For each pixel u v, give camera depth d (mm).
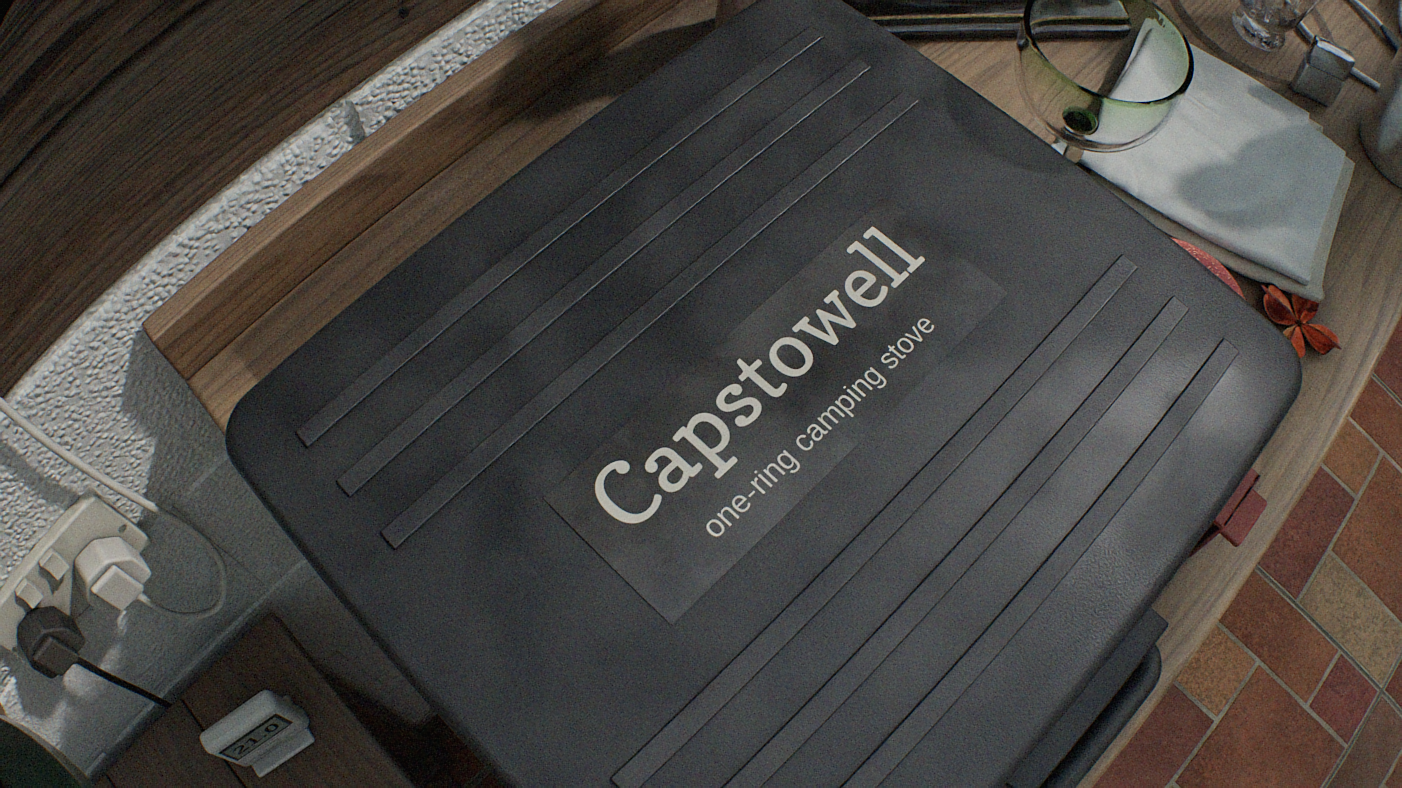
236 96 490
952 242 472
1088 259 470
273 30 480
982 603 402
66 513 566
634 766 373
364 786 754
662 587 403
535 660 391
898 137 497
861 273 463
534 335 447
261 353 578
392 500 417
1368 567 1454
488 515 415
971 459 428
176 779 745
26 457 511
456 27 587
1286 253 599
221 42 458
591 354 444
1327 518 1490
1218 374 444
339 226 590
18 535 538
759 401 437
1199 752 1342
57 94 388
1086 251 472
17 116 371
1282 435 564
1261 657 1399
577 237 470
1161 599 524
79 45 381
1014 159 493
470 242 469
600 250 467
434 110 590
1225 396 441
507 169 632
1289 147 645
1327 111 676
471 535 411
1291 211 622
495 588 402
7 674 593
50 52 366
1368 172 653
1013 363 446
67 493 561
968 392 440
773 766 374
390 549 408
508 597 401
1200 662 1398
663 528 413
